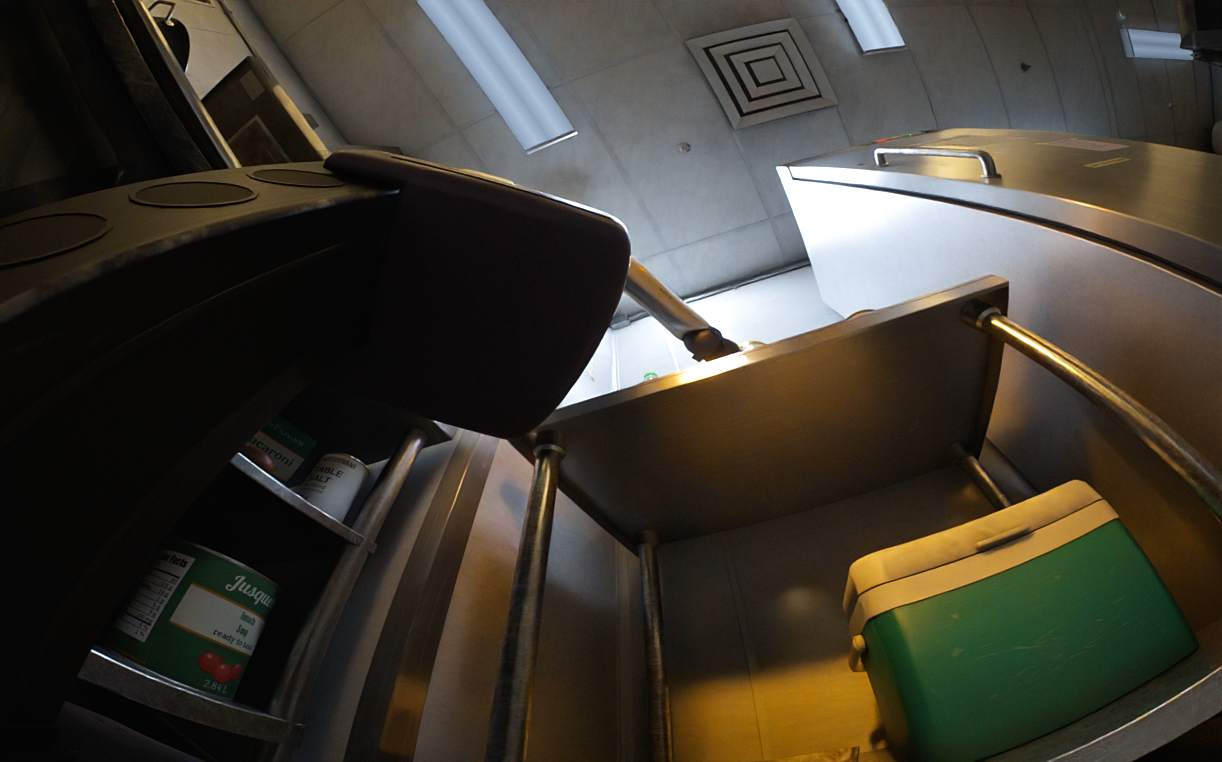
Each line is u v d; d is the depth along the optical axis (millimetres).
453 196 259
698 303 2231
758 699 571
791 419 704
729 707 578
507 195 265
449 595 474
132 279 88
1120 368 334
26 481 56
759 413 694
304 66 1367
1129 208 235
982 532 334
